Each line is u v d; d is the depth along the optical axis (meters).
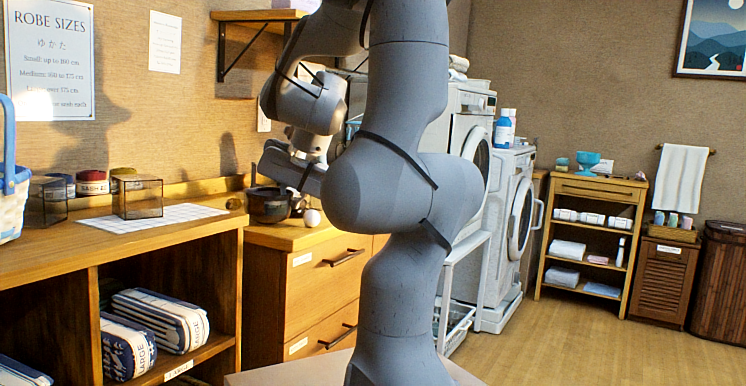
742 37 2.897
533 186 3.020
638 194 2.986
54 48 1.111
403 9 0.665
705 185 3.102
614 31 3.206
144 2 1.297
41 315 0.899
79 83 1.177
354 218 0.654
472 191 0.741
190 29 1.445
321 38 0.927
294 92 1.074
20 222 0.808
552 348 2.679
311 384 0.856
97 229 0.929
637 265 3.042
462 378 0.909
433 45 0.674
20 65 1.053
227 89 1.614
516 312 3.137
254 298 1.233
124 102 1.294
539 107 3.480
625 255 3.367
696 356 2.685
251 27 1.650
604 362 2.558
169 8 1.369
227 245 1.150
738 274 2.788
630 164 3.276
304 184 1.238
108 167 1.282
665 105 3.138
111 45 1.235
